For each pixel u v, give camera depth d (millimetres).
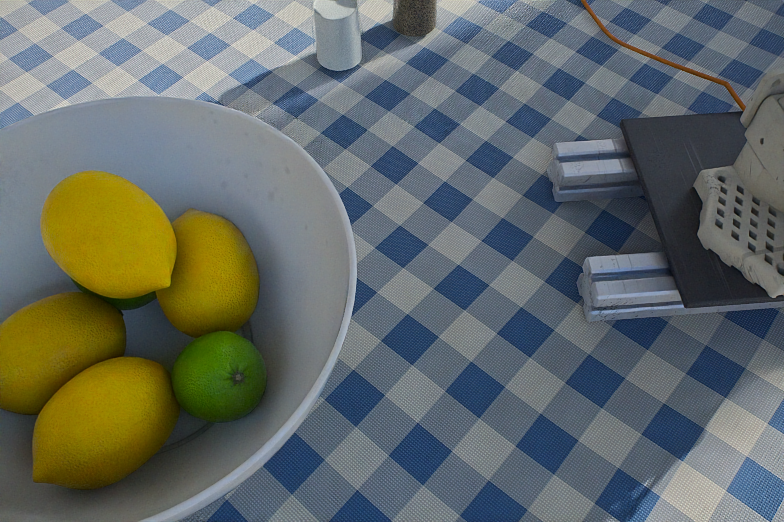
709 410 411
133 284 359
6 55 585
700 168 465
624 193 492
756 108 413
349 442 402
